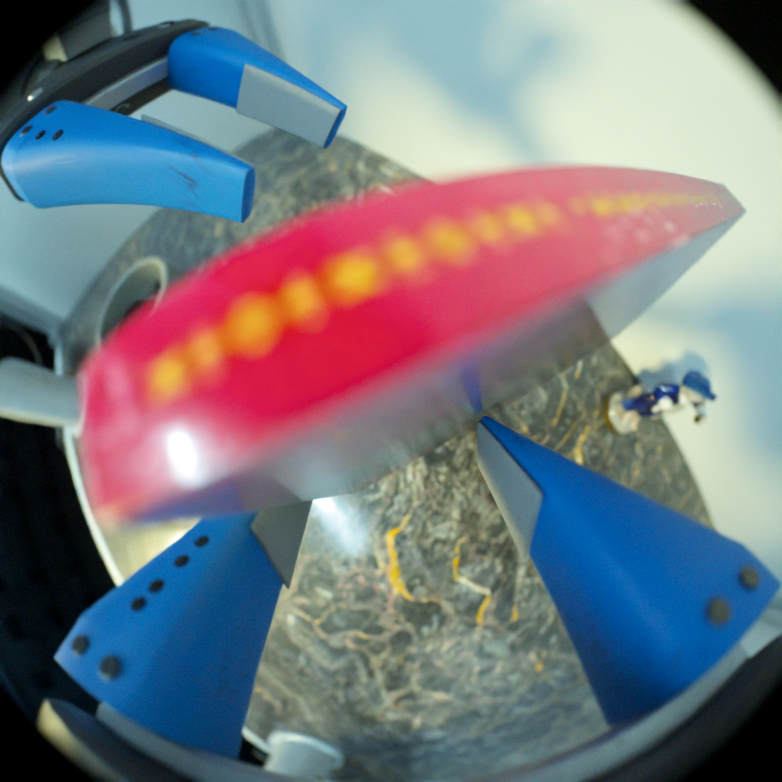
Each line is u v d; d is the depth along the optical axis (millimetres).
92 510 290
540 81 128
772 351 89
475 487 277
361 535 274
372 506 280
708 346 164
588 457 274
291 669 234
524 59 116
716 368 164
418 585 258
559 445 280
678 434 257
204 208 57
